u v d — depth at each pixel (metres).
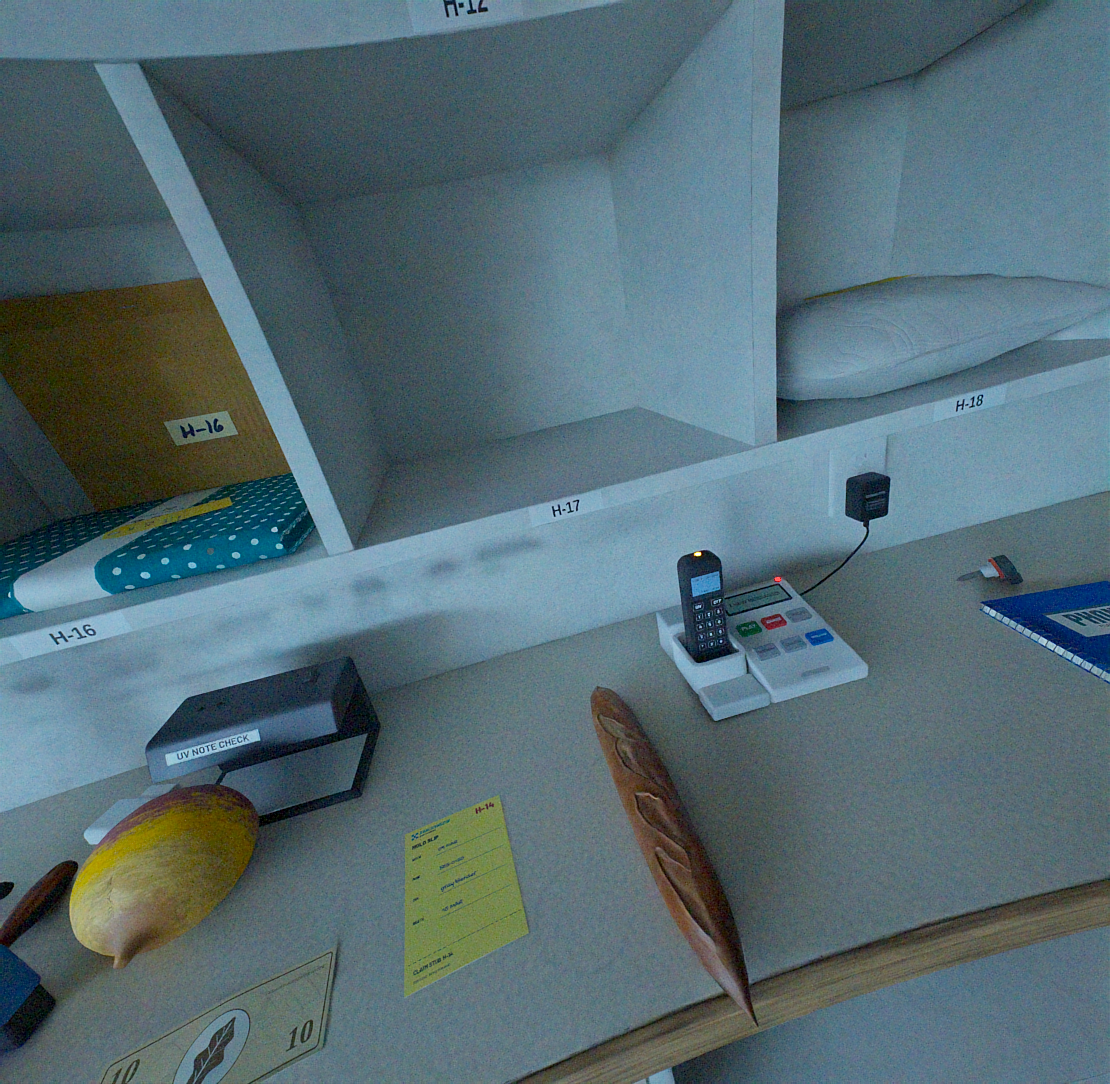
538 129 0.467
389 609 0.736
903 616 0.709
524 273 0.605
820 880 0.437
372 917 0.480
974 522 0.893
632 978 0.401
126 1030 0.455
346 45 0.293
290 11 0.285
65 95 0.307
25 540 0.496
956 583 0.754
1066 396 0.835
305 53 0.294
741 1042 0.589
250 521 0.418
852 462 0.755
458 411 0.645
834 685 0.610
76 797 0.714
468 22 0.299
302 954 0.467
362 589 0.717
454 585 0.743
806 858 0.453
